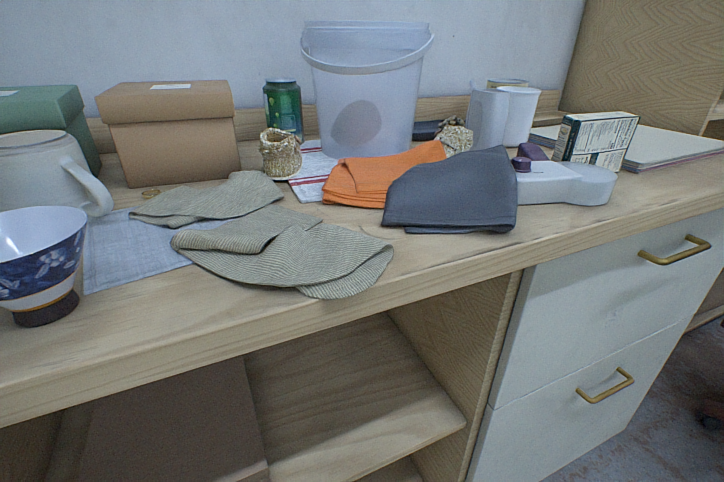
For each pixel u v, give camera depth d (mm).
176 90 481
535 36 916
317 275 304
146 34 594
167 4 588
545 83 1000
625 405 928
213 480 516
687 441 1115
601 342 665
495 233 392
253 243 334
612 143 538
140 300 287
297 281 294
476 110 596
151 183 497
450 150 537
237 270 319
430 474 848
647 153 608
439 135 561
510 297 500
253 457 544
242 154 638
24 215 276
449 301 625
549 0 885
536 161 502
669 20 782
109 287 300
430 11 774
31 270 227
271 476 563
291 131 634
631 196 489
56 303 262
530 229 401
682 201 479
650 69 832
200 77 653
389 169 518
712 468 1046
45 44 550
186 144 489
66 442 606
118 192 480
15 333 254
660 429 1149
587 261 506
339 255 333
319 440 614
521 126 666
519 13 867
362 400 682
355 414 657
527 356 563
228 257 337
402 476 907
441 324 665
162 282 308
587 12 933
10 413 226
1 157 332
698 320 1456
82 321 265
